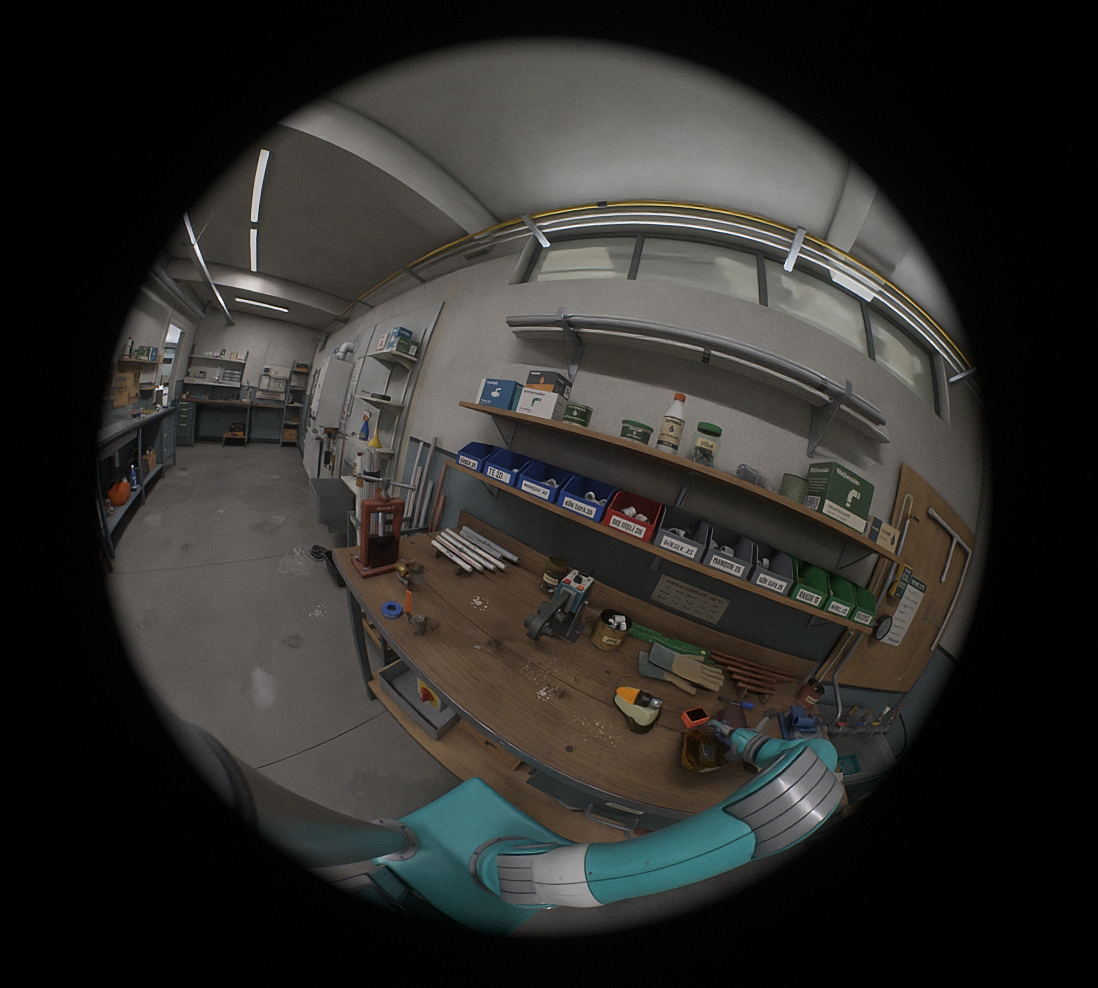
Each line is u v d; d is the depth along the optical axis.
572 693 0.436
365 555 0.593
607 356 0.815
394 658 1.041
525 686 0.432
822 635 0.419
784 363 0.407
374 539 0.615
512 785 0.497
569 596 0.577
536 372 0.780
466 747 0.626
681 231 0.648
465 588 0.722
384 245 1.180
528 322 0.774
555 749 0.289
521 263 1.014
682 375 0.697
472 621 0.591
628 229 0.769
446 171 0.538
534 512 0.968
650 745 0.302
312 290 1.677
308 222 0.587
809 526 0.499
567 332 0.756
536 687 0.436
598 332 0.735
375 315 1.822
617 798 0.190
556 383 0.745
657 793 0.185
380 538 0.634
